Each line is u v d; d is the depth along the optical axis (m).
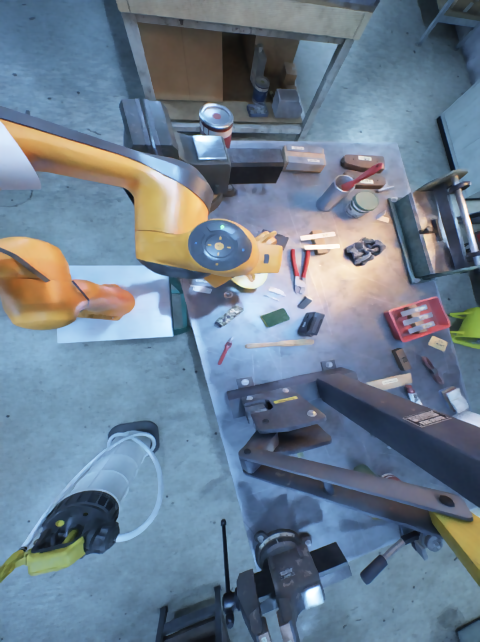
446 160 2.040
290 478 0.339
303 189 0.791
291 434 0.472
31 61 1.425
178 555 1.405
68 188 1.419
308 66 1.821
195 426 1.474
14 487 1.265
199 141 0.537
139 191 0.225
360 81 1.911
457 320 1.947
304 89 1.799
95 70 1.497
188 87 1.316
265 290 0.740
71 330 0.707
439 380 0.827
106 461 1.046
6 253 0.332
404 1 2.066
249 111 1.427
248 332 0.720
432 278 0.855
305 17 0.931
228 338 0.706
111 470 0.988
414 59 2.044
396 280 0.842
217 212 0.725
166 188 0.219
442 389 0.845
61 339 0.700
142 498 1.386
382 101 1.943
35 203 1.377
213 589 1.431
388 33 2.005
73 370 1.359
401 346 0.827
